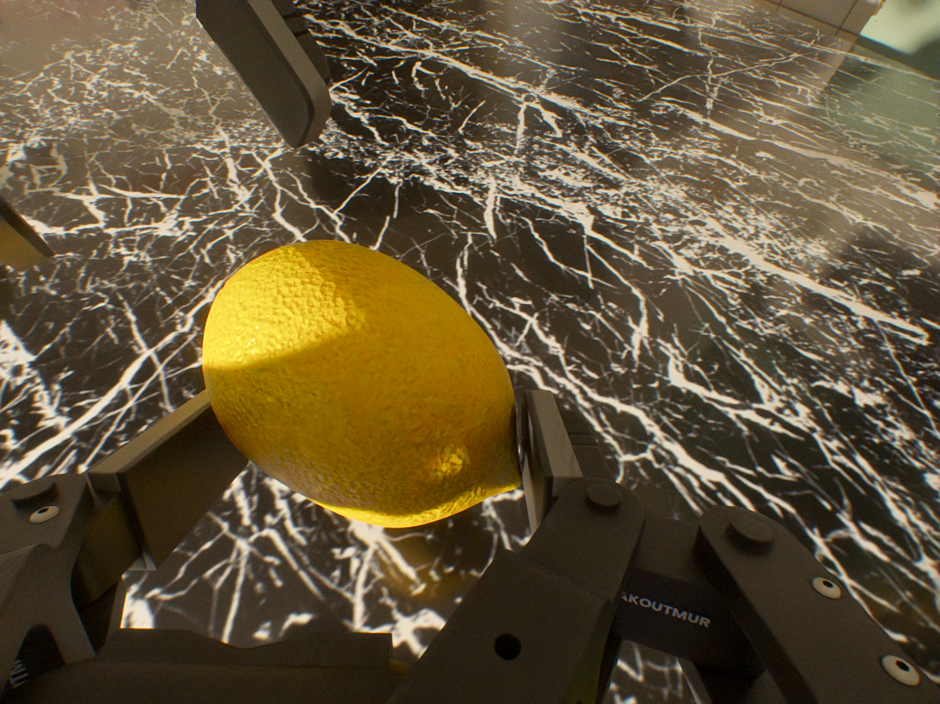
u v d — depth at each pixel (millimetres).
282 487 171
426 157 316
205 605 147
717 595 55
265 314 78
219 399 82
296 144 109
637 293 238
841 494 174
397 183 295
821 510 170
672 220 277
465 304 231
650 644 62
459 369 84
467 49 436
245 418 79
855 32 832
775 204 290
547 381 203
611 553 55
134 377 199
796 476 178
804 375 208
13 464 174
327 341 76
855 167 320
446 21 482
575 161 317
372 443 77
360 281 82
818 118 364
